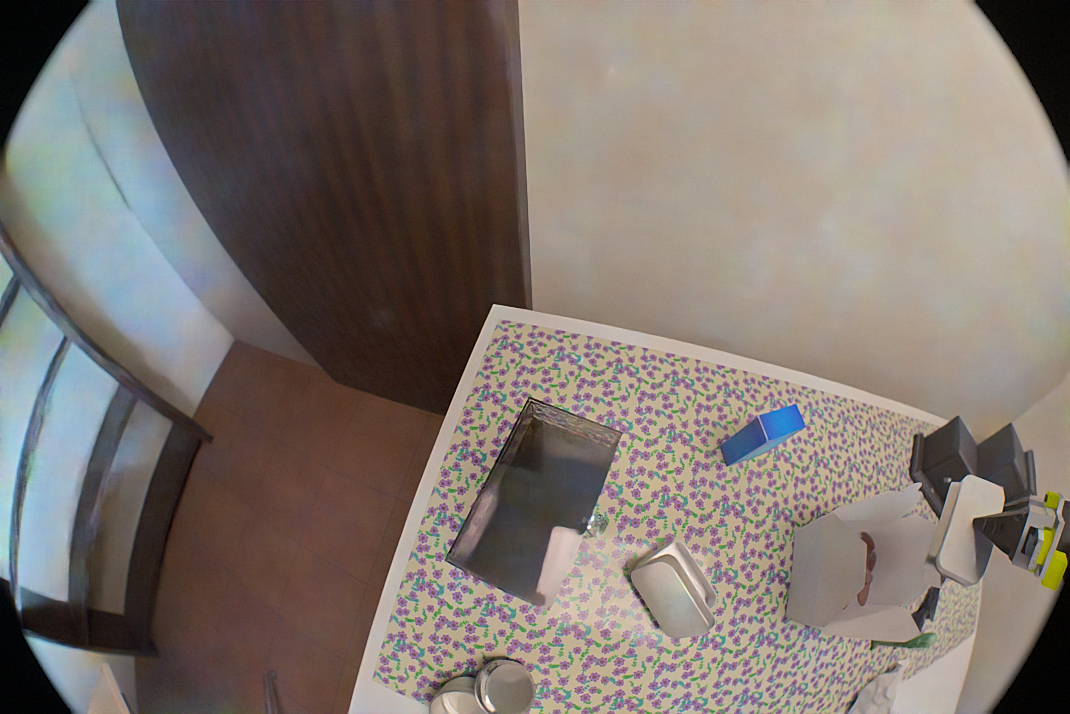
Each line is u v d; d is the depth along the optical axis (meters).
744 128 0.251
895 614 0.140
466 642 0.264
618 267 0.487
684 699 0.209
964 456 0.186
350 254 0.546
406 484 1.055
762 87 0.202
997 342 0.184
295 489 1.028
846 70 0.129
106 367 0.507
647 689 0.224
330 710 0.570
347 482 1.053
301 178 0.401
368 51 0.225
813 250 0.333
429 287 0.578
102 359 0.485
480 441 0.388
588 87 0.272
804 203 0.288
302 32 0.188
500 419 0.402
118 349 0.677
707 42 0.186
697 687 0.216
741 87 0.213
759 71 0.188
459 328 0.668
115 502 0.601
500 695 0.203
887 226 0.239
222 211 0.490
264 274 0.682
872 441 0.343
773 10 0.122
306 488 1.033
